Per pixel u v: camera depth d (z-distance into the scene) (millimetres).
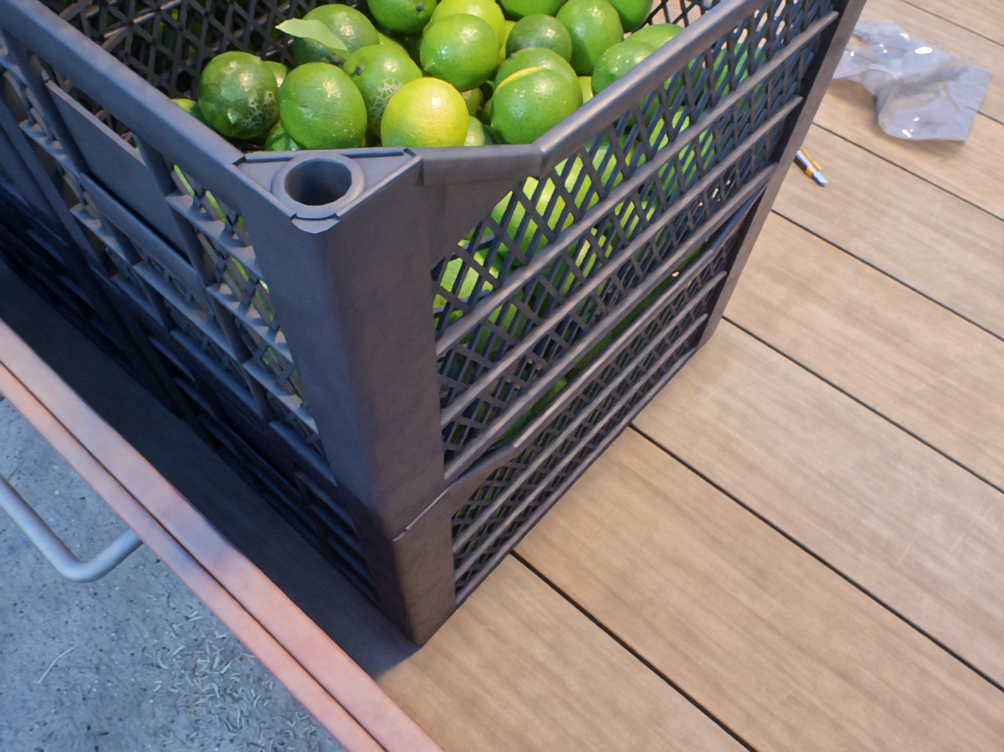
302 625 380
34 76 392
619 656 762
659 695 743
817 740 724
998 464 882
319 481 547
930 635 779
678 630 777
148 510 413
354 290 299
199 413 788
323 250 271
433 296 365
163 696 1406
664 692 745
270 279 323
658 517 841
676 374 940
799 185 1118
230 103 530
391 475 439
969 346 970
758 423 906
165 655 1443
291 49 724
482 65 589
